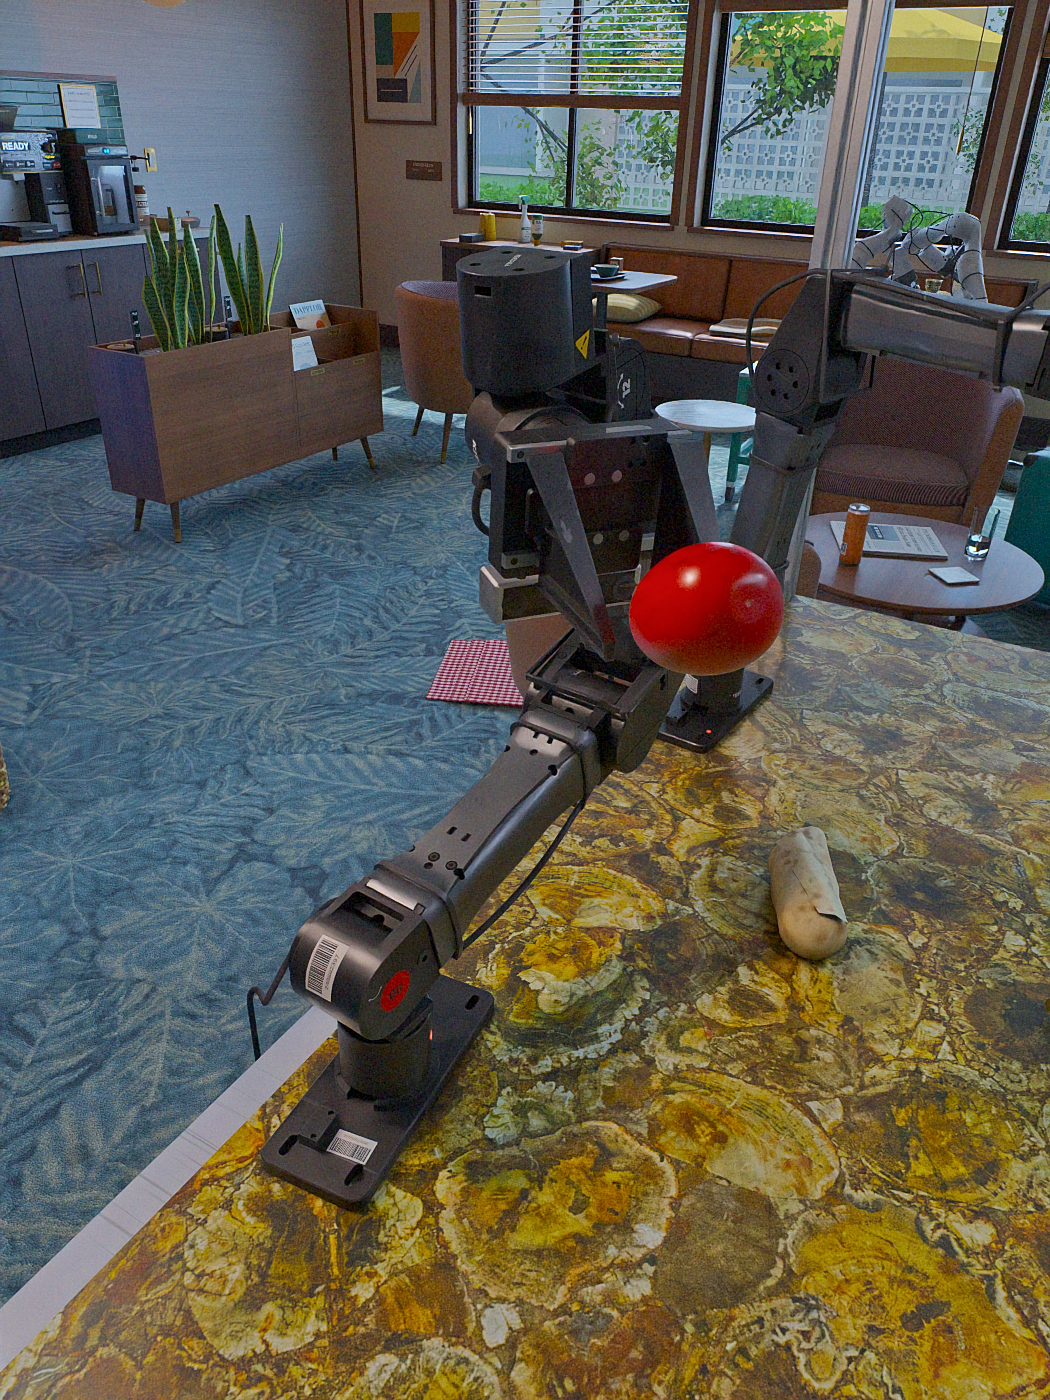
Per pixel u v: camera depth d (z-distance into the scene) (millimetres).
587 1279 582
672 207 5983
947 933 841
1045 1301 578
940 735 1116
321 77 6509
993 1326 565
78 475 4636
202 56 5735
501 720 2851
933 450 3764
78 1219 1542
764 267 5727
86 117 5233
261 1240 597
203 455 3905
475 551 3955
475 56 6356
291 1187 627
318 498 4448
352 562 3825
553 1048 726
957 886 894
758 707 1159
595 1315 565
